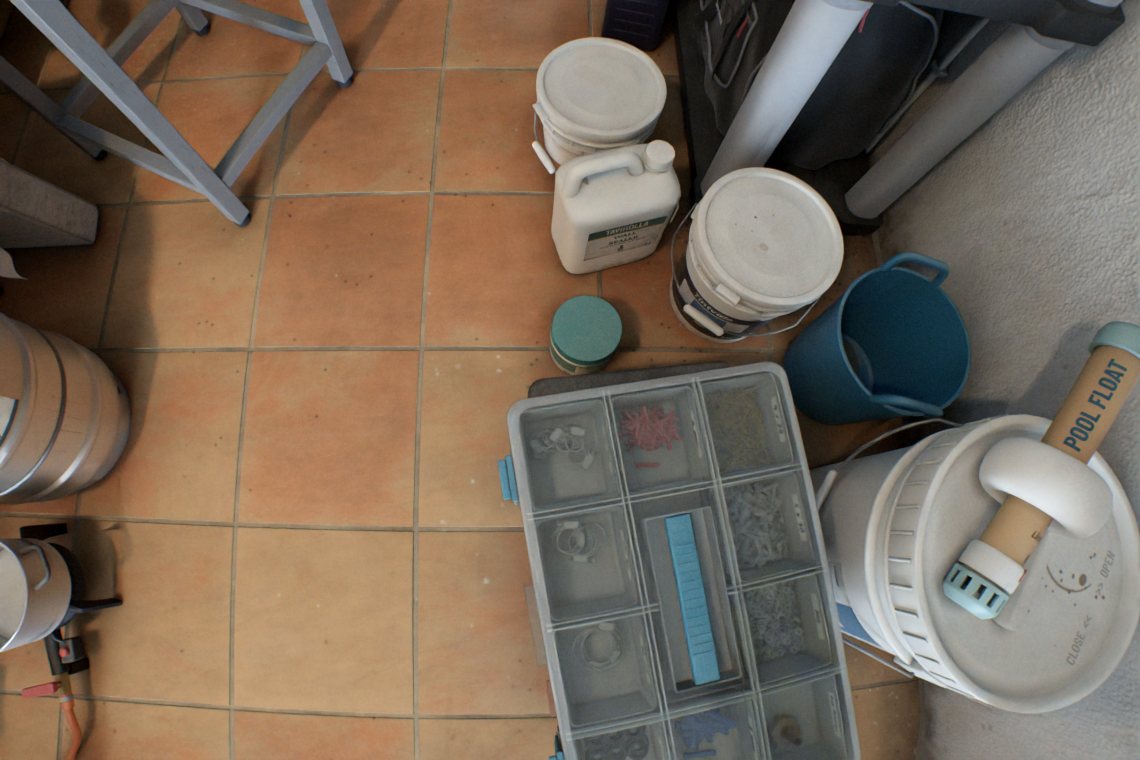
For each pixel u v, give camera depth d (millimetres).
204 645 874
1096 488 444
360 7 1179
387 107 1122
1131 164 576
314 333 1007
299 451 960
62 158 1046
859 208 1035
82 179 1039
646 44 1170
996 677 526
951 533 557
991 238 819
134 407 951
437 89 1139
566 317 921
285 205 1058
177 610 882
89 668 845
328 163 1084
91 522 899
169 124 749
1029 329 751
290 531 929
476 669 906
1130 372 477
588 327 920
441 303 1037
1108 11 530
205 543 912
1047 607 547
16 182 805
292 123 1099
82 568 829
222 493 933
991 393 831
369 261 1045
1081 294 659
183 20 1145
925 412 746
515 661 913
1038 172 715
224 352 986
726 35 894
